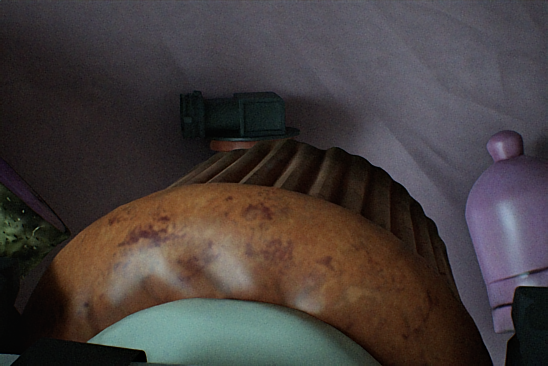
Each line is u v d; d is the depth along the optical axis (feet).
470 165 1.837
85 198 1.713
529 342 0.699
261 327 0.672
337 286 0.695
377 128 1.814
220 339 0.669
